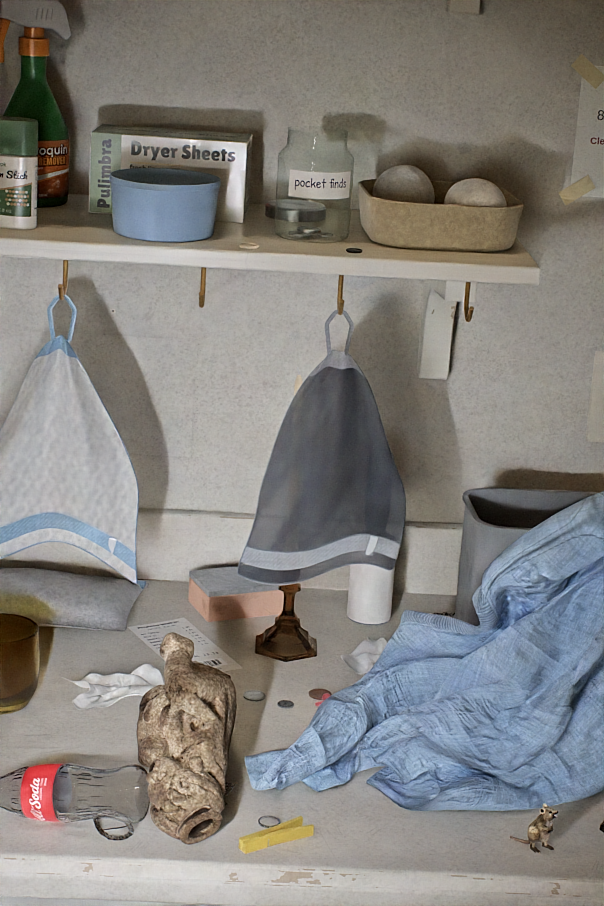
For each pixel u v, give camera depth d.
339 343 2.100
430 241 1.819
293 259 1.765
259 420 2.126
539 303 2.091
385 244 1.830
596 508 1.715
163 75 2.004
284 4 1.984
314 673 1.932
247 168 1.922
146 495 2.151
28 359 2.099
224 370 2.107
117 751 1.728
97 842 1.560
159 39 1.993
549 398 2.125
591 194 2.052
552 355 2.110
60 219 1.872
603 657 1.720
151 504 2.155
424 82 2.012
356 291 2.082
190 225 1.784
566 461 2.149
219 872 1.534
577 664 1.690
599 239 2.069
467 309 1.797
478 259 1.796
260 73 2.006
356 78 2.009
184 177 1.865
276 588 2.073
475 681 1.722
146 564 2.156
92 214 1.913
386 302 2.087
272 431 2.131
